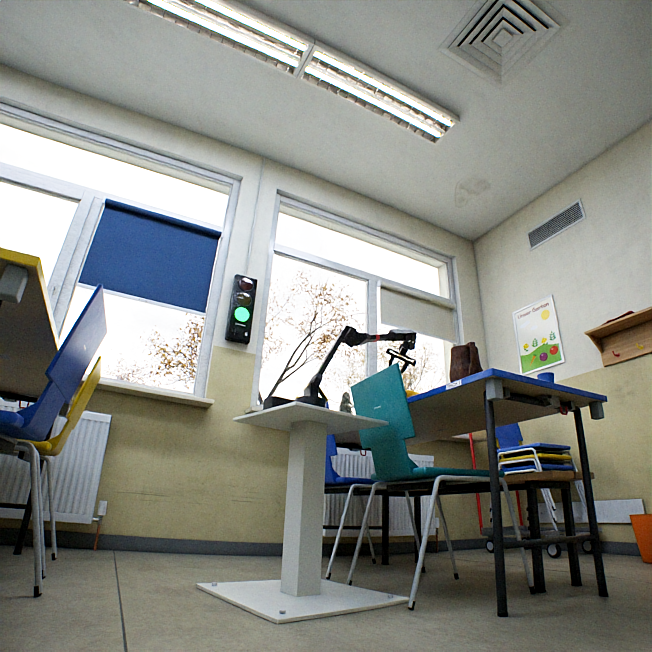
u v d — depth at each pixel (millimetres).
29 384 1698
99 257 2659
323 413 1438
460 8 2357
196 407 2600
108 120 2987
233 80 2890
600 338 3012
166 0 2295
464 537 3200
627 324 2772
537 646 862
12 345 1232
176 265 2911
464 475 1504
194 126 3282
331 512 2672
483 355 4040
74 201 2723
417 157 3538
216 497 2461
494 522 1228
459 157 3505
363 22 2476
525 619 1082
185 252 2980
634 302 2841
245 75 2853
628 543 2490
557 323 3407
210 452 2542
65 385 1132
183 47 2643
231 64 2770
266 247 3277
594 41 2471
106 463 2236
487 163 3543
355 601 1269
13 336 1156
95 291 1064
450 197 3982
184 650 779
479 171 3639
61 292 2483
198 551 2293
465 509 3301
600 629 981
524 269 3872
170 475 2381
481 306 4288
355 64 2689
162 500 2310
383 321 3621
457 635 950
